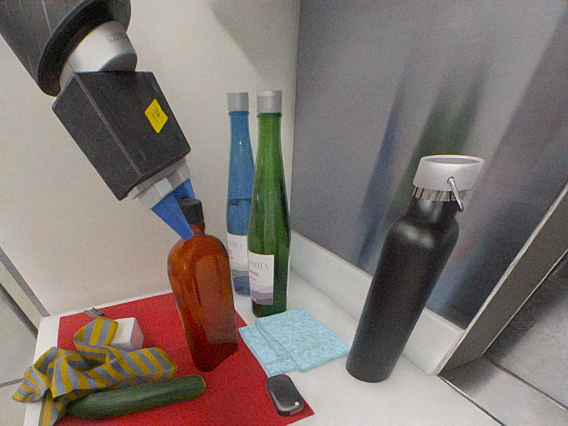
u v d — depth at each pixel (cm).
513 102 23.9
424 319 38.1
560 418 35.0
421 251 25.7
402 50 30.2
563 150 22.2
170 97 41.4
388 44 31.2
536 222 25.1
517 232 26.6
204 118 44.6
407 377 40.8
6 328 224.9
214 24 38.2
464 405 36.9
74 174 43.1
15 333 219.5
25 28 17.6
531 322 36.4
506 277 29.5
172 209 26.0
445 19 26.0
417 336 40.2
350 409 37.0
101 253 52.0
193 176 49.3
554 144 22.6
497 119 25.1
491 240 28.7
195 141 46.1
